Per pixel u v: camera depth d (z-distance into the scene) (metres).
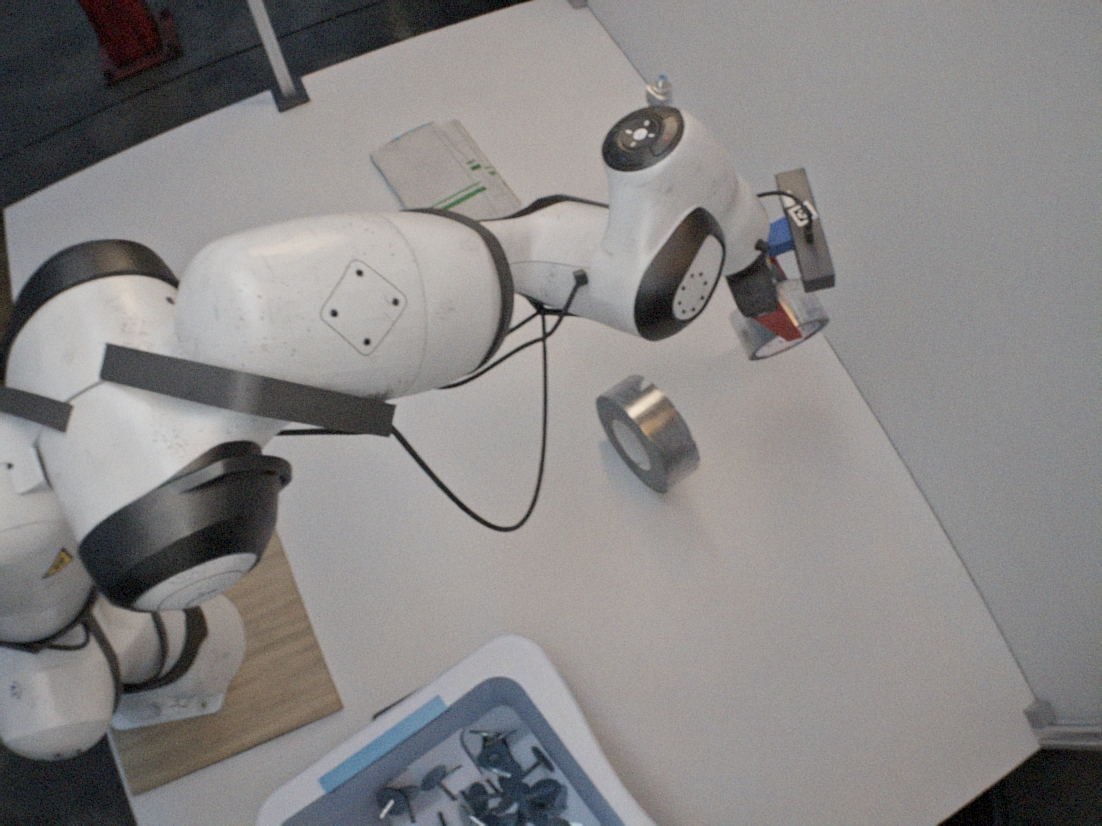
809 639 0.910
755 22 0.879
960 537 0.930
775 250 0.690
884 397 0.979
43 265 0.363
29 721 0.496
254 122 1.194
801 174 0.682
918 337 0.859
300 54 2.340
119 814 1.524
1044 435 0.715
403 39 2.361
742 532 0.958
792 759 0.857
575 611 0.920
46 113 2.270
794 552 0.949
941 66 0.640
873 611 0.922
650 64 1.188
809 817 0.832
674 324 0.576
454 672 0.573
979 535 0.888
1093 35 0.472
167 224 1.119
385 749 0.549
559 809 0.781
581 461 0.989
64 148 2.208
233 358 0.333
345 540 0.947
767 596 0.929
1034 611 0.829
